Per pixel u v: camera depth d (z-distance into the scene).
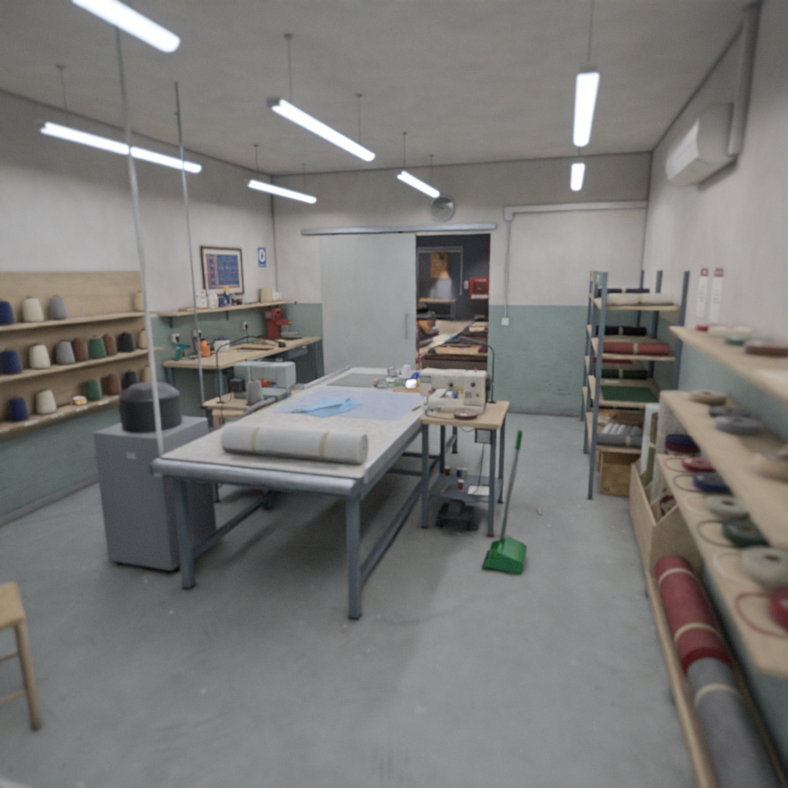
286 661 2.613
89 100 4.122
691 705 2.245
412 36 3.027
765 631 1.533
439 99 4.143
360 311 7.332
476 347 9.842
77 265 4.547
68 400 4.511
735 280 2.826
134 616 2.967
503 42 3.120
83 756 2.120
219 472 2.841
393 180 6.917
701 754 2.022
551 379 6.852
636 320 6.440
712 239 3.325
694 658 2.338
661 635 2.622
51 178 4.285
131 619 2.942
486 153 6.084
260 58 3.322
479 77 3.680
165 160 4.315
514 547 3.445
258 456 3.021
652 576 3.222
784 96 2.318
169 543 3.302
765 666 1.410
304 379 7.836
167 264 5.561
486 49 3.215
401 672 2.535
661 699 2.370
